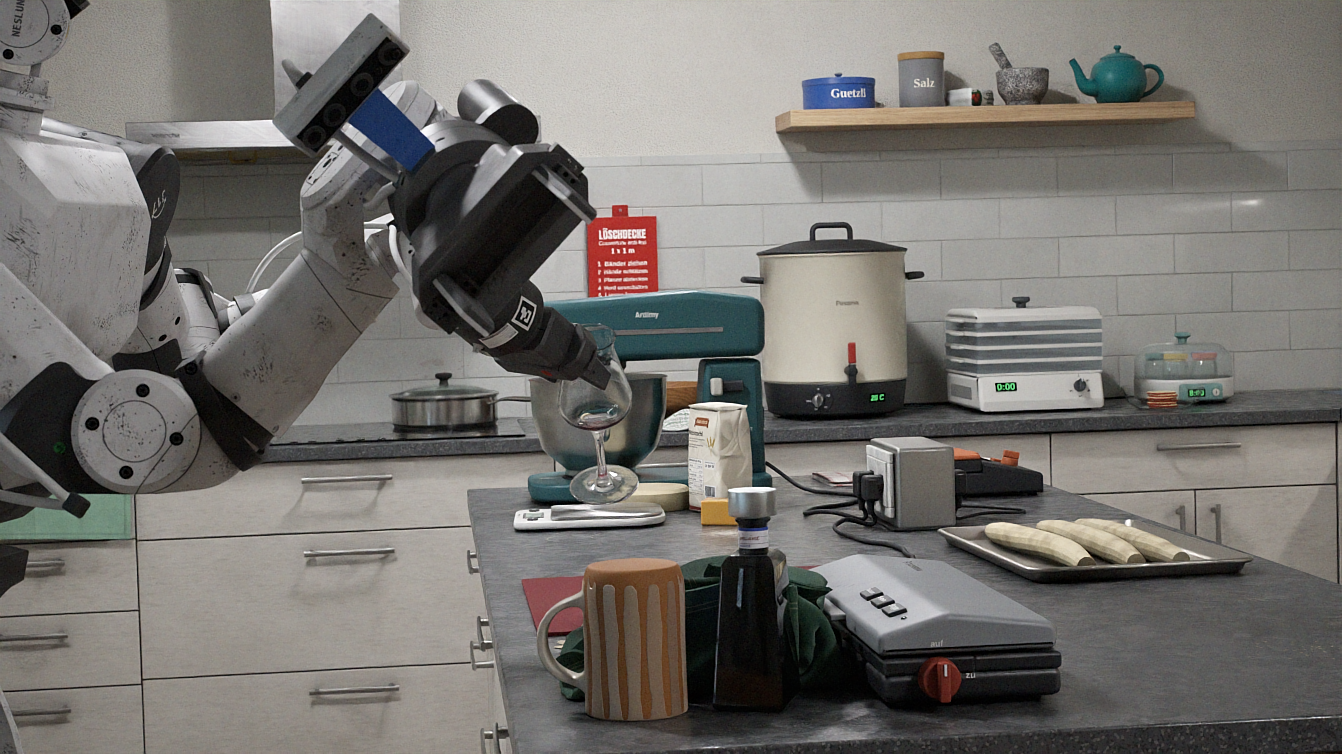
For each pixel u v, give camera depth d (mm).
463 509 4622
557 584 2431
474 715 4646
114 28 5068
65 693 4540
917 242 5317
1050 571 2355
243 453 1357
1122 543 2450
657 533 2902
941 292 5330
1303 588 2282
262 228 5124
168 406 1320
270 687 4590
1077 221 5363
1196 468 4818
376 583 4607
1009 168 5335
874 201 5301
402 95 1372
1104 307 5382
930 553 2629
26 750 4536
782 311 4901
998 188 5334
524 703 1790
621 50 5213
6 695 4525
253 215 5119
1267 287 5430
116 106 5077
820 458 4714
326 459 4563
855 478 2955
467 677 4640
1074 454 4783
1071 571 2360
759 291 5275
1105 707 1710
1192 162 5391
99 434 1313
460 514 4621
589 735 1660
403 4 5146
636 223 5183
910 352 5328
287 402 1368
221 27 5097
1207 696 1742
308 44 4858
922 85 5150
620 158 5218
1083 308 4976
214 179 5105
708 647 1785
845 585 1948
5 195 1454
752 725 1679
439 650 4630
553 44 5193
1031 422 4743
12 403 1324
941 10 5303
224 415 1342
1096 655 1932
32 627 4525
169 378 1328
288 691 4595
